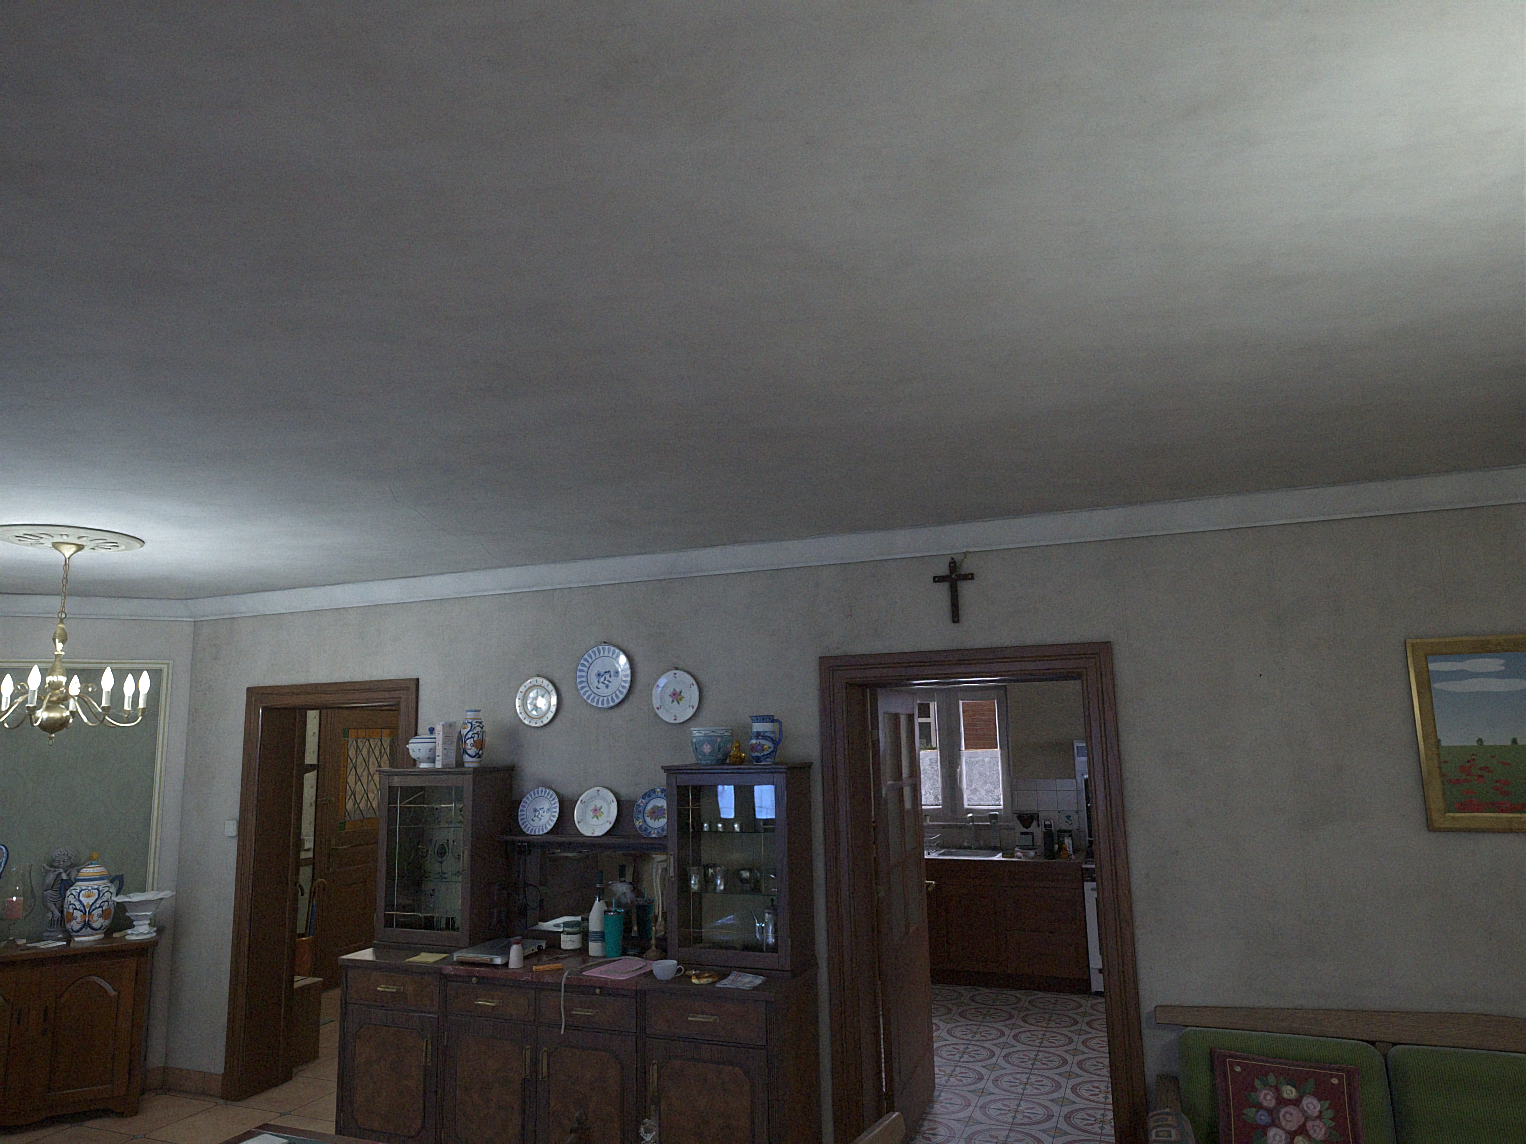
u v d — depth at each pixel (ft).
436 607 16.748
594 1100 12.589
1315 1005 11.225
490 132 4.523
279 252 5.581
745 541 14.269
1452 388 8.340
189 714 18.613
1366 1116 10.081
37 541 12.830
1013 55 4.085
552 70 4.112
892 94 4.318
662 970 12.549
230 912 17.556
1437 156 4.890
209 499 11.131
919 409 8.570
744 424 8.874
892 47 4.021
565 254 5.680
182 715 18.587
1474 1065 9.887
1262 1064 10.302
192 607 18.683
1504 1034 10.308
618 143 4.629
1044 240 5.644
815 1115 12.841
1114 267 5.996
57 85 4.135
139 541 13.151
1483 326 7.032
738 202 5.166
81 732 17.835
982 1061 17.993
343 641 17.424
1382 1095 10.125
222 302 6.194
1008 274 6.057
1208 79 4.266
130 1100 16.273
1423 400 8.638
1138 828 12.171
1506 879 10.722
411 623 16.904
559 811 15.177
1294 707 11.711
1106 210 5.331
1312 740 11.594
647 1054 12.420
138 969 16.587
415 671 16.731
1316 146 4.782
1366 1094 10.139
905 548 13.679
